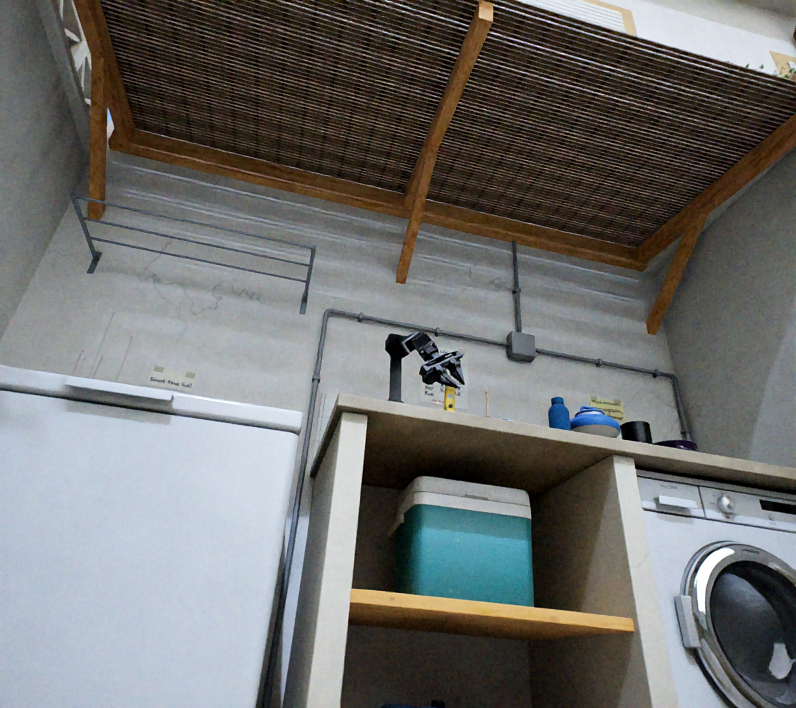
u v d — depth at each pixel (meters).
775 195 2.315
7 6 1.730
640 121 2.259
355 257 2.570
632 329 2.780
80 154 2.357
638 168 2.505
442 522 1.558
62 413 1.326
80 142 2.339
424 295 2.561
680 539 1.612
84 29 2.019
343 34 2.025
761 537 1.683
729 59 4.459
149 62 2.225
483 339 2.482
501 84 2.157
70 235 2.260
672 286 2.708
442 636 1.867
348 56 2.108
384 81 2.192
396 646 1.818
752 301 2.324
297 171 2.682
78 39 2.295
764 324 2.245
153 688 1.116
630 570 1.464
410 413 1.500
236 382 2.126
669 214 2.762
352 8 1.938
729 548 1.586
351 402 1.473
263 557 1.279
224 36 2.097
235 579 1.243
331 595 1.255
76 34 2.291
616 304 2.839
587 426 1.869
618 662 1.450
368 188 2.745
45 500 1.229
